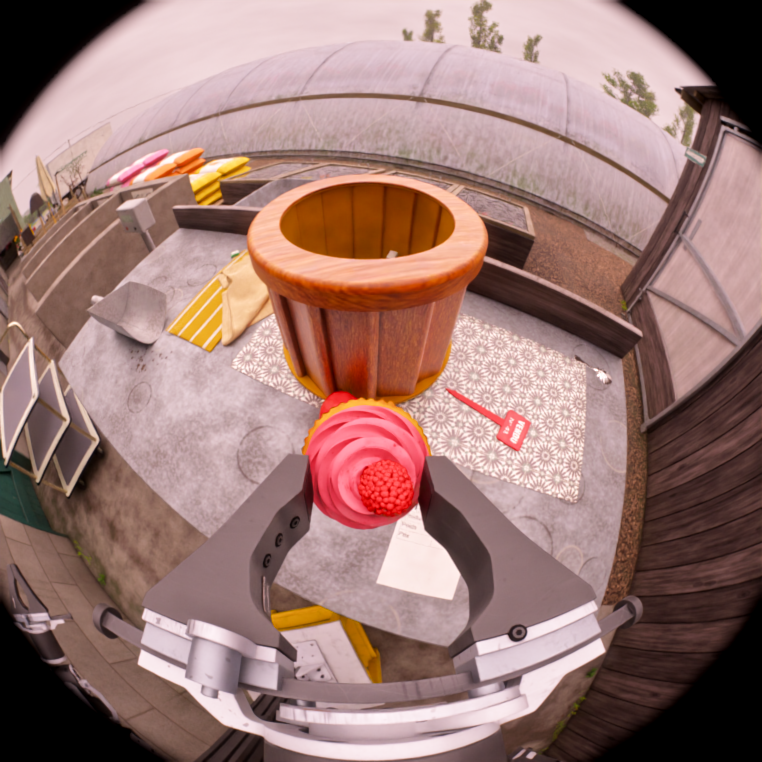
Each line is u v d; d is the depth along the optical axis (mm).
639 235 2401
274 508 86
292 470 105
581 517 353
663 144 1735
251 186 1952
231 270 610
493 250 1727
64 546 670
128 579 789
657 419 1206
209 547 67
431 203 370
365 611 291
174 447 392
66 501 900
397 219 432
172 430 407
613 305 1958
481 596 69
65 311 819
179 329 519
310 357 384
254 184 1927
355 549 338
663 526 845
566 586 57
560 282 2026
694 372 952
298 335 371
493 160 2748
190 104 3474
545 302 529
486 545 76
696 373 932
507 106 2374
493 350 516
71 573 550
